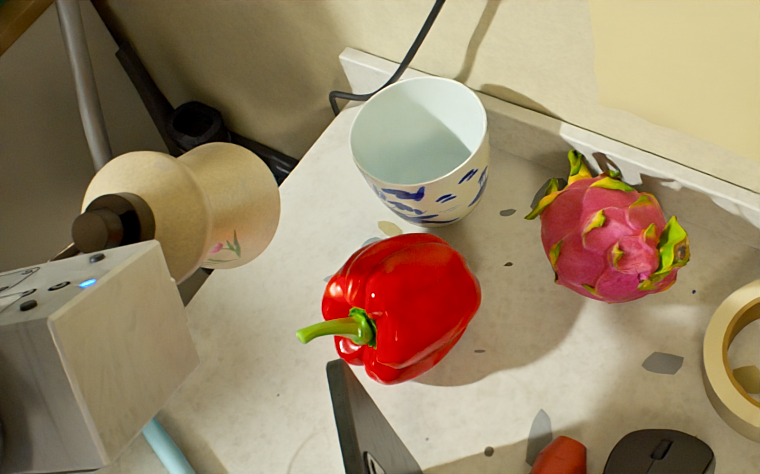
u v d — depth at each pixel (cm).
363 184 66.8
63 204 90.1
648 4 48.5
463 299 54.6
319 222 65.5
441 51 63.2
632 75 54.2
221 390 59.1
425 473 54.4
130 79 86.5
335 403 39.3
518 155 66.1
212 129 87.3
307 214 66.0
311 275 63.1
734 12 45.6
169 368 32.2
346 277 53.6
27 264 88.2
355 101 71.4
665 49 50.8
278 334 60.9
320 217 65.7
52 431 27.0
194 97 94.5
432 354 55.0
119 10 86.7
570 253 53.5
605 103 57.9
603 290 52.8
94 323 28.0
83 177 91.3
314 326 52.0
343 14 65.8
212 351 60.8
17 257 86.7
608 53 53.7
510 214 63.7
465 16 58.4
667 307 58.3
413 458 52.1
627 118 58.3
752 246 59.6
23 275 32.6
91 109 79.4
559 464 50.9
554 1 52.7
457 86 60.3
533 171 65.5
